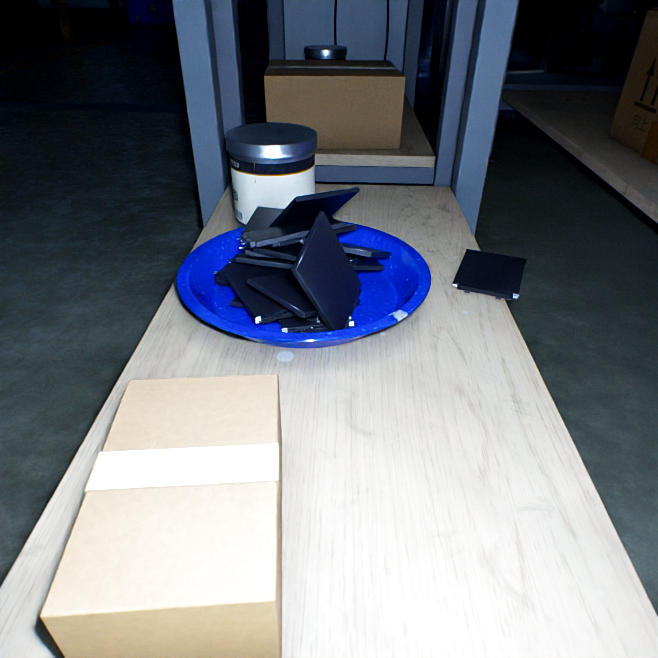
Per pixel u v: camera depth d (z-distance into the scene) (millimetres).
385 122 911
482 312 487
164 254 977
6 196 1214
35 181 1302
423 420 368
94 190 1255
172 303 493
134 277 902
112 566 212
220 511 234
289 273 478
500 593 265
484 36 636
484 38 638
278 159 560
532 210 1186
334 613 256
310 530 294
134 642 212
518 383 403
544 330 783
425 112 2019
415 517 302
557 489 320
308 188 606
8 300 834
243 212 611
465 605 260
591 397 660
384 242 550
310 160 592
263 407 290
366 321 470
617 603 262
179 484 245
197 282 486
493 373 412
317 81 869
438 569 276
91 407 632
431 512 305
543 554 284
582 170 1437
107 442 267
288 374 408
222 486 245
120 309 816
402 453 342
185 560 214
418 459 338
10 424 607
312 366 417
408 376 408
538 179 1368
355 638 247
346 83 872
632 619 256
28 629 248
